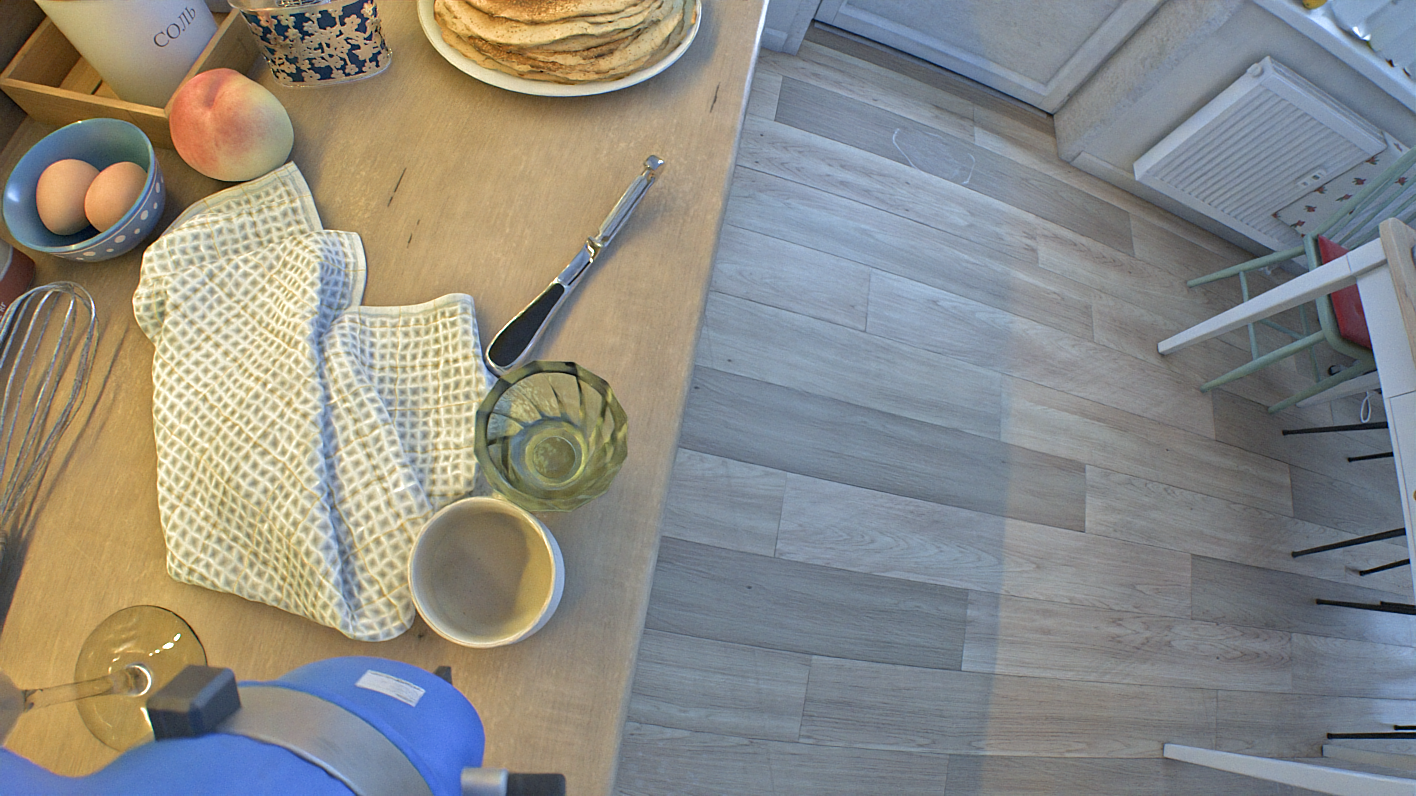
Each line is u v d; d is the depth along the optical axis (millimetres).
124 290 373
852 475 1437
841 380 1500
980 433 1549
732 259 1528
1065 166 1939
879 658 1327
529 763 356
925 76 1900
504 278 443
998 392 1598
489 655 370
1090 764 1360
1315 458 1872
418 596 312
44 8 306
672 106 520
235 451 331
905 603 1377
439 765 137
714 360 1441
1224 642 1555
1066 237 1836
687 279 475
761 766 1207
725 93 538
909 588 1389
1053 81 1868
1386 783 904
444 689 168
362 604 329
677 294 469
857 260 1612
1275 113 1438
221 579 322
